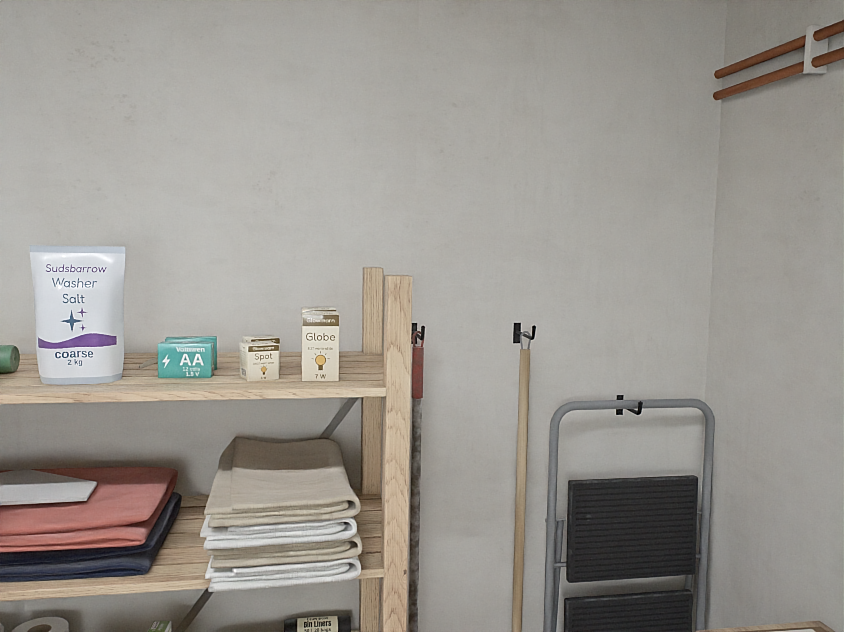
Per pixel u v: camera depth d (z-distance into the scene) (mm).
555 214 1742
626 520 1733
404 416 1259
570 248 1757
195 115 1577
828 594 1434
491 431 1767
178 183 1585
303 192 1634
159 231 1588
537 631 1841
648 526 1743
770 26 1607
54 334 1211
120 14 1532
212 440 1652
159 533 1311
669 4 1741
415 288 1700
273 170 1617
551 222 1742
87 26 1523
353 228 1661
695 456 1871
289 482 1343
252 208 1617
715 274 1813
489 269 1727
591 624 1739
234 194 1608
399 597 1290
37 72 1515
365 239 1668
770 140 1607
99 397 1169
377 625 1695
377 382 1295
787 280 1552
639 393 1826
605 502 1721
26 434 1580
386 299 1247
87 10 1520
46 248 1235
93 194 1557
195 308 1617
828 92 1434
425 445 1741
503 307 1742
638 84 1747
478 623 1811
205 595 1660
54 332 1211
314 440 1609
